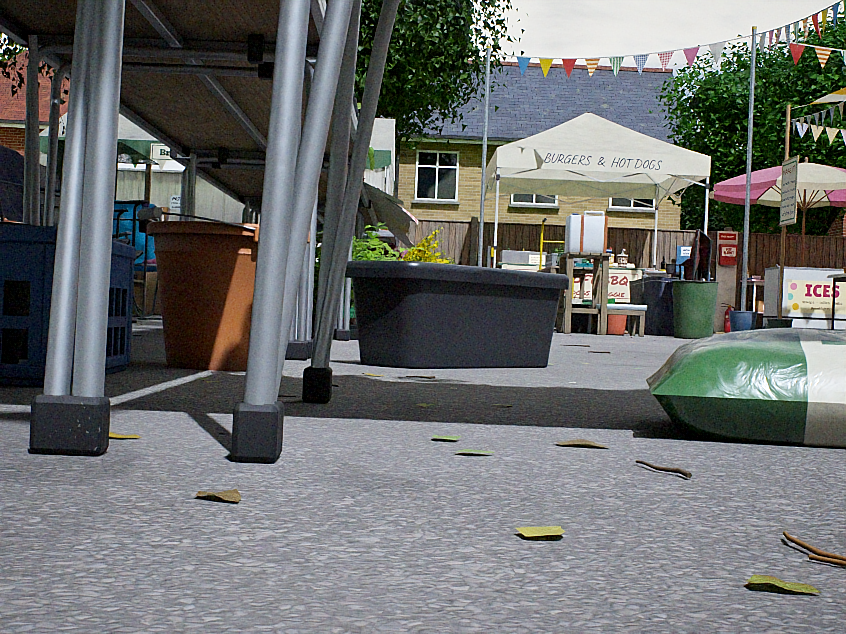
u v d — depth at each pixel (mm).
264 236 861
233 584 482
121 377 1756
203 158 4426
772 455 1055
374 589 483
